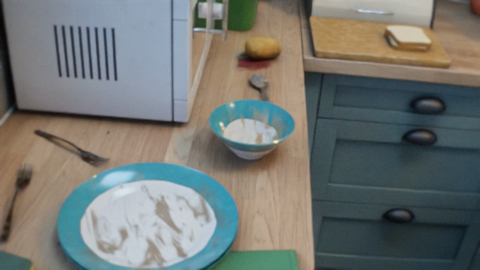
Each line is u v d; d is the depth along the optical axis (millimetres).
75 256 743
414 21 1608
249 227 859
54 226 837
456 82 1403
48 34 1013
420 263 1774
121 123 1101
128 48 1015
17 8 990
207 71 1314
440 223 1679
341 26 1547
